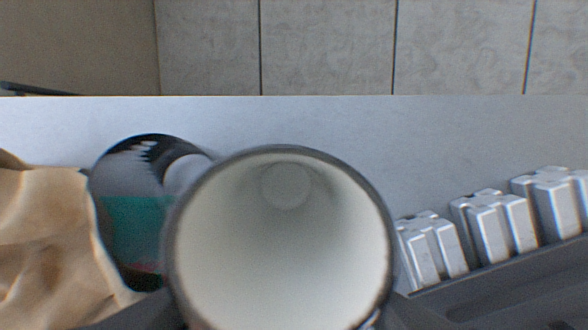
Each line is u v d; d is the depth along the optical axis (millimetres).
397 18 952
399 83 985
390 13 949
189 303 101
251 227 174
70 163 239
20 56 476
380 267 102
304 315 118
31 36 496
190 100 231
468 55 970
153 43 934
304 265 148
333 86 987
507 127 234
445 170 240
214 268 120
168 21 953
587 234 202
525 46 965
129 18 797
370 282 106
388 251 97
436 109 232
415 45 965
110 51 713
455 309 209
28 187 173
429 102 231
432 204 245
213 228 126
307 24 954
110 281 164
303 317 117
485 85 985
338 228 144
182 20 952
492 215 204
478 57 971
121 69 758
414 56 971
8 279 212
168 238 93
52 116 233
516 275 206
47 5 529
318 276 135
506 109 231
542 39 961
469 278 206
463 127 234
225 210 139
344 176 98
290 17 951
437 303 209
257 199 207
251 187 192
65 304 208
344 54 970
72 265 229
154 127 234
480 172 240
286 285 136
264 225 190
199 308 103
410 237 210
